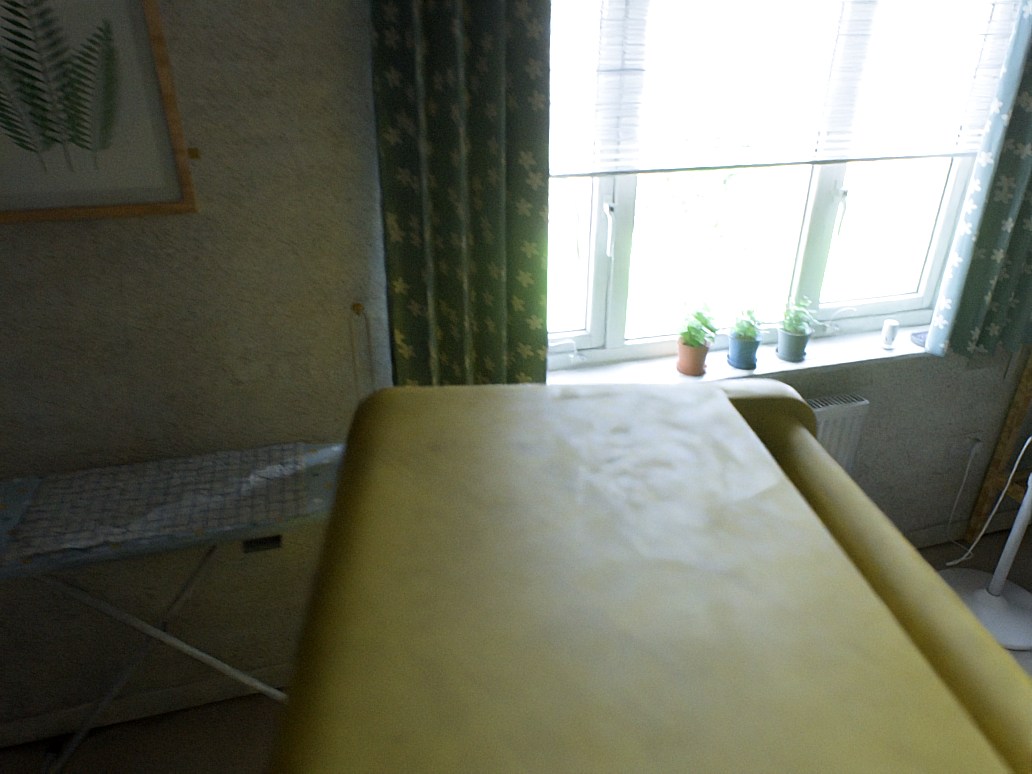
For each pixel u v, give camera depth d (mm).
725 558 717
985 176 1941
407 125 1469
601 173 1795
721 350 2241
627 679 581
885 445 2450
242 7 1393
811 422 1066
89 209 1452
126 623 1600
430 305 1598
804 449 970
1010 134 1917
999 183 1969
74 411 1642
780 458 995
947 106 1995
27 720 1956
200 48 1403
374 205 1627
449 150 1499
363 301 1717
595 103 1718
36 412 1619
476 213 1643
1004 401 2521
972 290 2096
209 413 1732
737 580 689
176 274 1574
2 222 1420
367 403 1020
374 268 1690
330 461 1664
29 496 1533
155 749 1971
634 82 1742
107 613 1575
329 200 1595
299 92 1485
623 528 757
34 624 1850
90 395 1636
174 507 1495
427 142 1563
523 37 1460
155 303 1588
